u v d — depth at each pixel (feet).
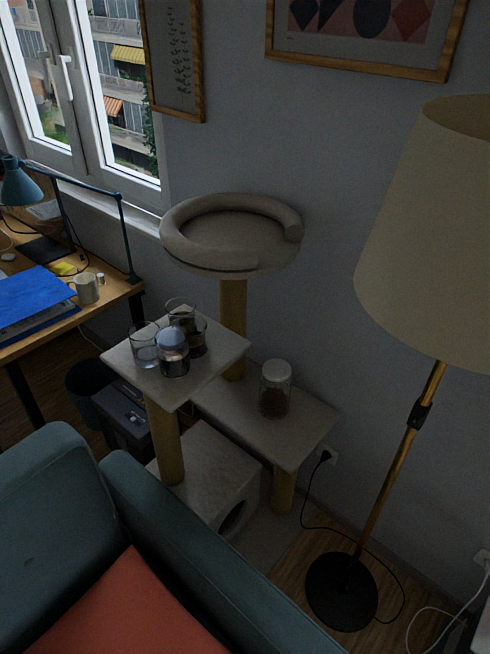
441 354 1.831
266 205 3.566
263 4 2.944
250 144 3.603
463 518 4.116
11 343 4.691
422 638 4.677
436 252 1.699
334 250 3.569
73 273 5.812
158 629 3.204
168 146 4.285
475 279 1.633
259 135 3.498
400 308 1.901
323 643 3.008
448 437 3.747
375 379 3.982
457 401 3.498
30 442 3.221
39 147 6.487
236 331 4.272
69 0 4.523
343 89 2.870
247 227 3.509
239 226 3.521
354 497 5.167
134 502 3.809
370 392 4.109
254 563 5.143
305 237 3.704
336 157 3.145
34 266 5.936
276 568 5.210
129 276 5.774
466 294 1.674
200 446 5.164
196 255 2.926
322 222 3.510
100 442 6.573
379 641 4.651
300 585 5.068
